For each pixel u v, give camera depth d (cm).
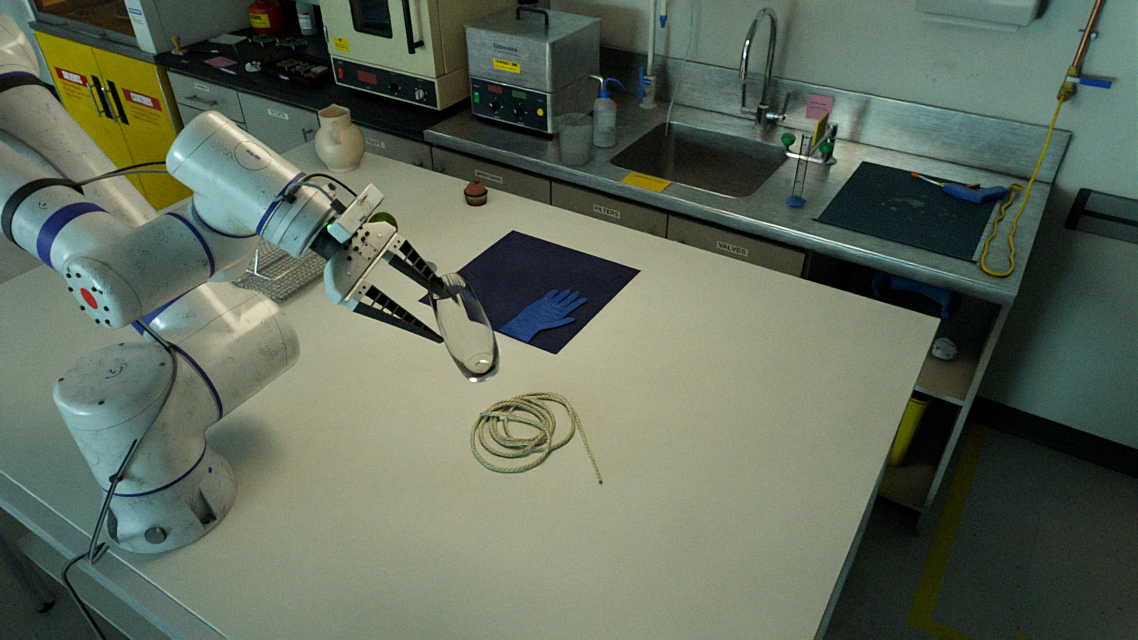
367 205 97.8
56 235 95.6
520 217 204.9
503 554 119.1
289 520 124.7
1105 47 196.5
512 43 234.5
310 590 114.2
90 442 108.4
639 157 248.6
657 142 256.6
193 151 93.4
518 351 159.2
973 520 234.4
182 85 318.7
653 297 174.5
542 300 172.4
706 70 256.3
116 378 109.7
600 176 223.2
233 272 110.4
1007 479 247.4
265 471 133.2
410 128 253.6
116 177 123.5
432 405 146.3
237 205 95.9
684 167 260.8
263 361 124.8
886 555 224.5
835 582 114.6
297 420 143.3
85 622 209.3
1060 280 230.8
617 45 272.2
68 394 107.0
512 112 247.9
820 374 152.6
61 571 118.7
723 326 165.6
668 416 143.4
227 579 115.9
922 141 230.2
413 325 101.9
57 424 143.0
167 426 112.4
